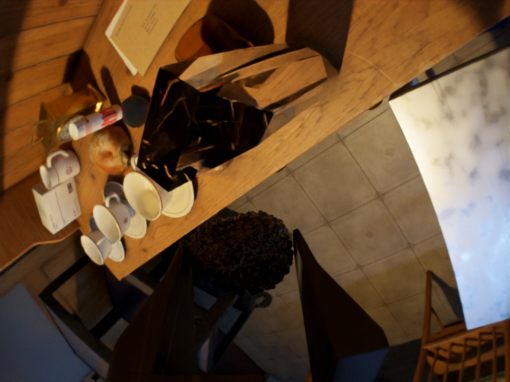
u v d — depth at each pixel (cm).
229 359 268.9
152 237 66.1
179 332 13.0
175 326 12.6
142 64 45.3
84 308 165.9
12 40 32.4
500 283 39.3
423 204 123.7
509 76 27.4
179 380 9.2
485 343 86.4
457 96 32.4
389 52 30.1
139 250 71.7
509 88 28.0
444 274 132.6
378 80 32.2
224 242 14.3
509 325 74.6
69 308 157.7
